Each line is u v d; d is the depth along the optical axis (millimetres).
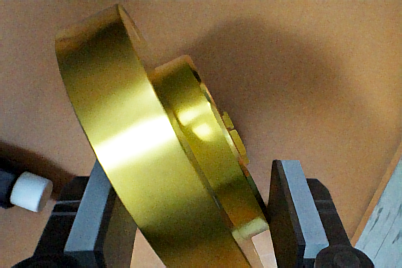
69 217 86
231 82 162
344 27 164
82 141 157
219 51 158
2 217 160
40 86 149
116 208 88
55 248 79
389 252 1261
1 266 165
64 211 88
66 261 70
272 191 113
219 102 163
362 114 177
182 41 154
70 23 145
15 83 147
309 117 172
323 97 171
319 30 163
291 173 103
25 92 149
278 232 105
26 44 144
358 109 176
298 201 94
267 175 176
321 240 85
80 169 160
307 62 165
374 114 178
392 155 185
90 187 89
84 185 96
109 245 80
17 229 162
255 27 158
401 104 179
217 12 153
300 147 175
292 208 92
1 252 163
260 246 185
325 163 180
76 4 144
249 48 159
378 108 177
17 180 145
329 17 162
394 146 184
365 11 164
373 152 183
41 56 146
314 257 86
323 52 166
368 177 186
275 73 164
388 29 168
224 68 160
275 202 109
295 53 163
